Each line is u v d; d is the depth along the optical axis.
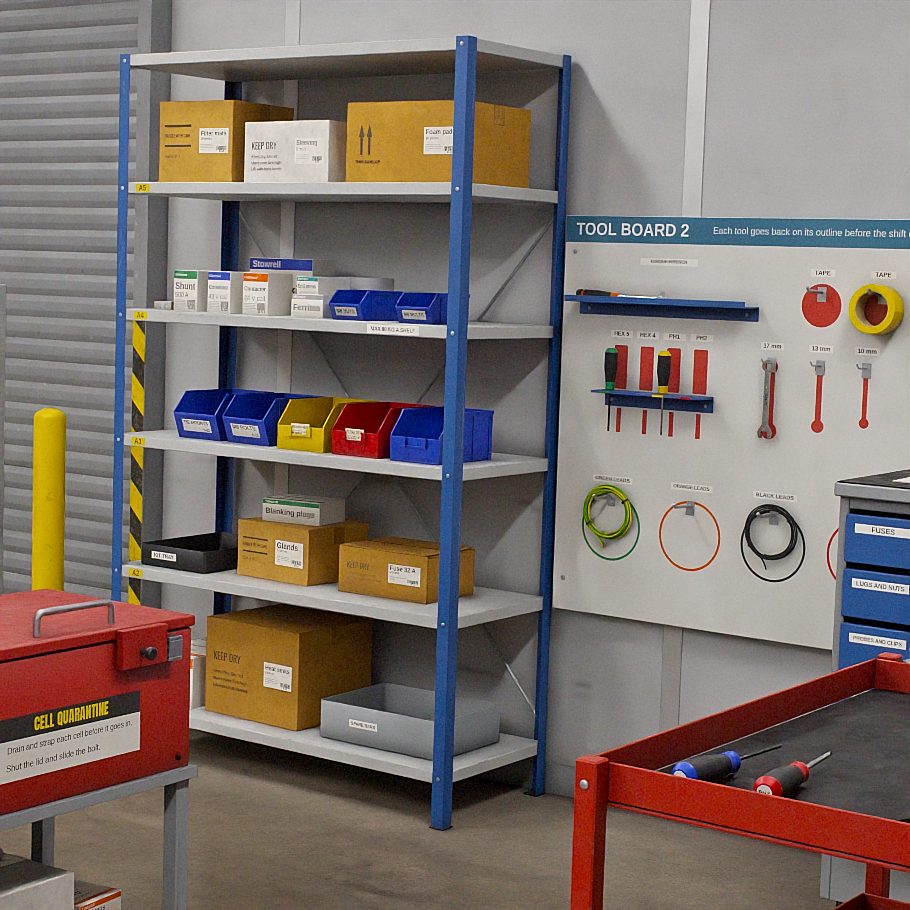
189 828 4.639
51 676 3.024
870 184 4.443
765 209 4.603
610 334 4.818
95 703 3.105
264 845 4.523
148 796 4.903
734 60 4.629
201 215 5.680
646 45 4.769
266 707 5.111
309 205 5.435
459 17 5.096
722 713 2.226
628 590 4.829
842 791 2.049
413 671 5.309
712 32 4.660
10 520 6.152
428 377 5.222
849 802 2.006
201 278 5.186
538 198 4.807
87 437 5.936
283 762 5.280
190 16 5.662
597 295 4.772
